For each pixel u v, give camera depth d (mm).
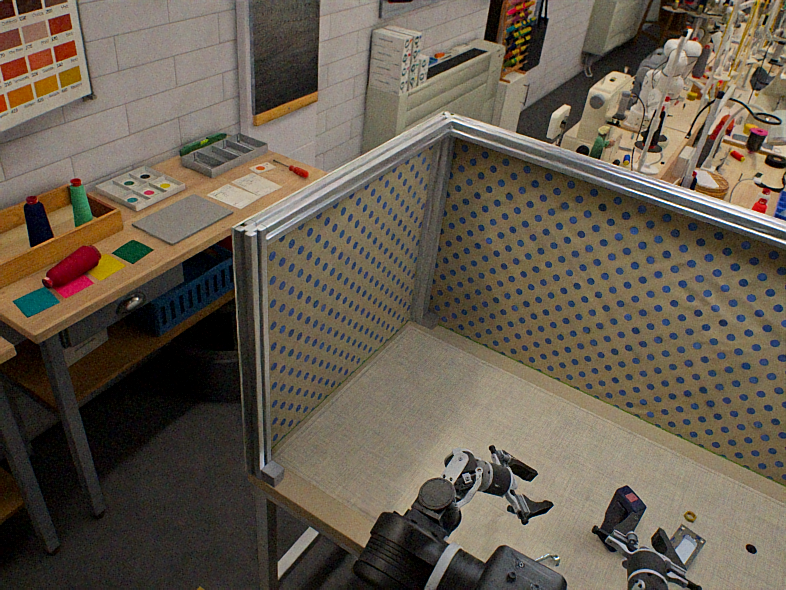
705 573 1418
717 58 3286
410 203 1705
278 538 2172
